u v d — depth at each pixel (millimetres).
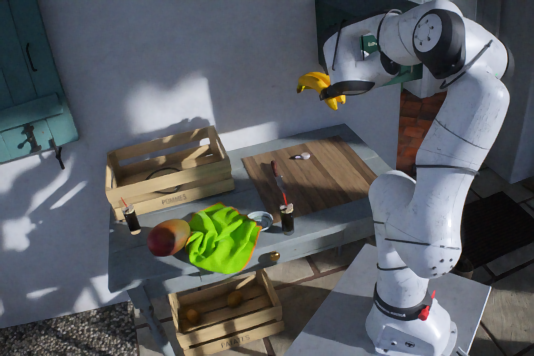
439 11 620
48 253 1789
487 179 2578
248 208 1415
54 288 1901
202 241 1274
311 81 1303
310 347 926
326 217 1331
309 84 1316
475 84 604
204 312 1955
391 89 1858
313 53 1663
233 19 1502
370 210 1334
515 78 2228
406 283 783
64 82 1434
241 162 1666
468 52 612
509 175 2496
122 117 1574
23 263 1776
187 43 1501
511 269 1932
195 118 1667
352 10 1313
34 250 1758
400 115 3449
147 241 1220
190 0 1421
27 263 1782
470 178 657
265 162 1641
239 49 1570
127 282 1179
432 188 663
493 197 2398
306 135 1792
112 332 1905
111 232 1382
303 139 1766
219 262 1212
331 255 2203
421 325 830
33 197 1627
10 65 1284
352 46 998
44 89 1369
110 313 2008
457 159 637
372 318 913
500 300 1782
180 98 1605
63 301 1958
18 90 1338
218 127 1717
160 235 1204
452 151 637
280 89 1707
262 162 1644
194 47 1516
